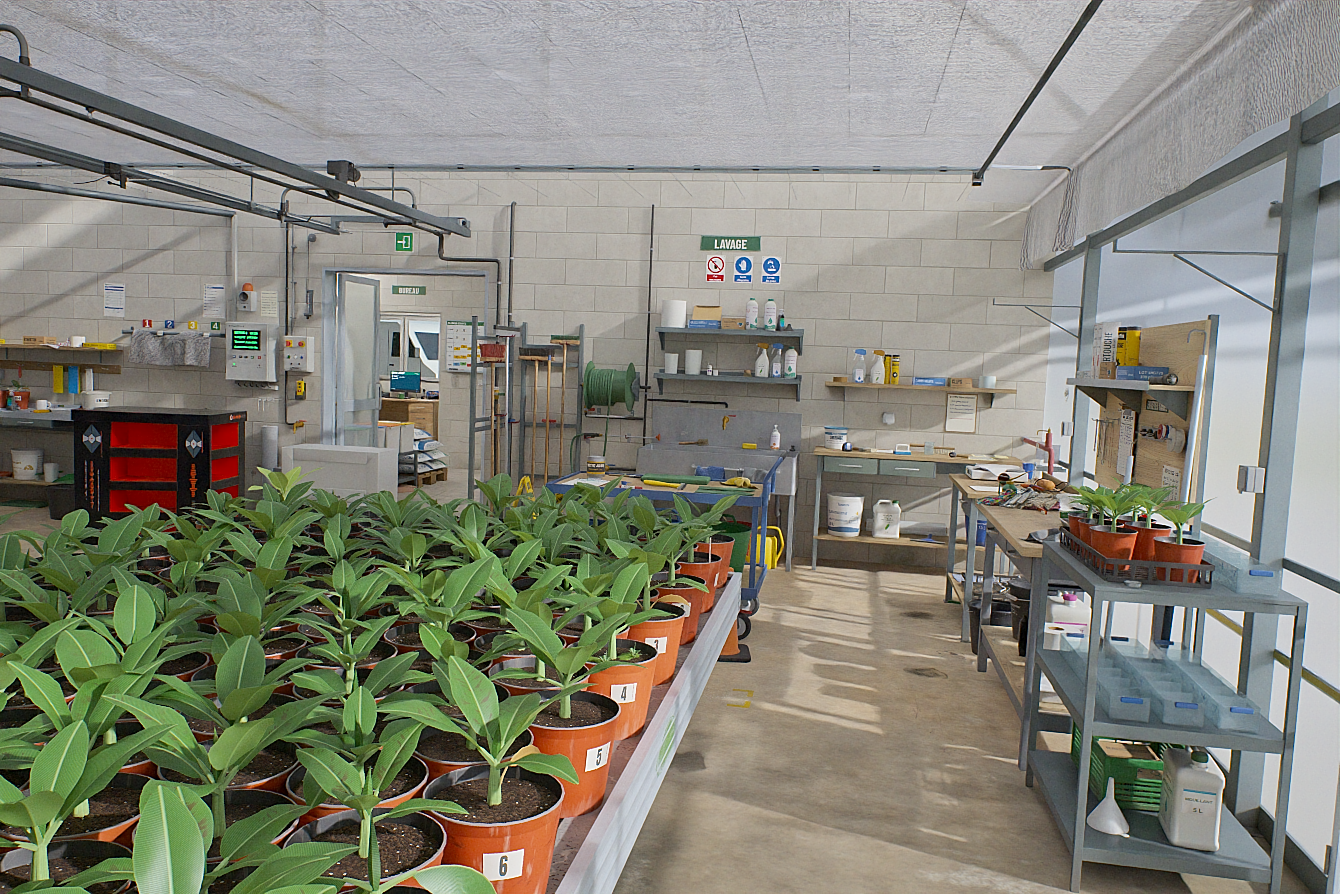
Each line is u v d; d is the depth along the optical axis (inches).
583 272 314.27
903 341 297.92
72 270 347.81
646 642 88.45
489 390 323.12
